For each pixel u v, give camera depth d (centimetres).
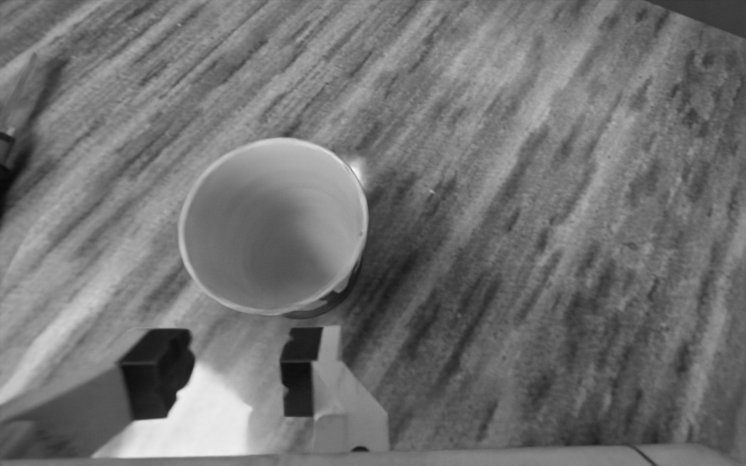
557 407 20.4
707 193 25.5
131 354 8.5
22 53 30.7
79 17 32.3
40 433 6.9
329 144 27.1
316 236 22.9
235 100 28.7
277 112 28.2
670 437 19.9
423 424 20.1
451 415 20.3
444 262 23.6
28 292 23.0
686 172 26.1
